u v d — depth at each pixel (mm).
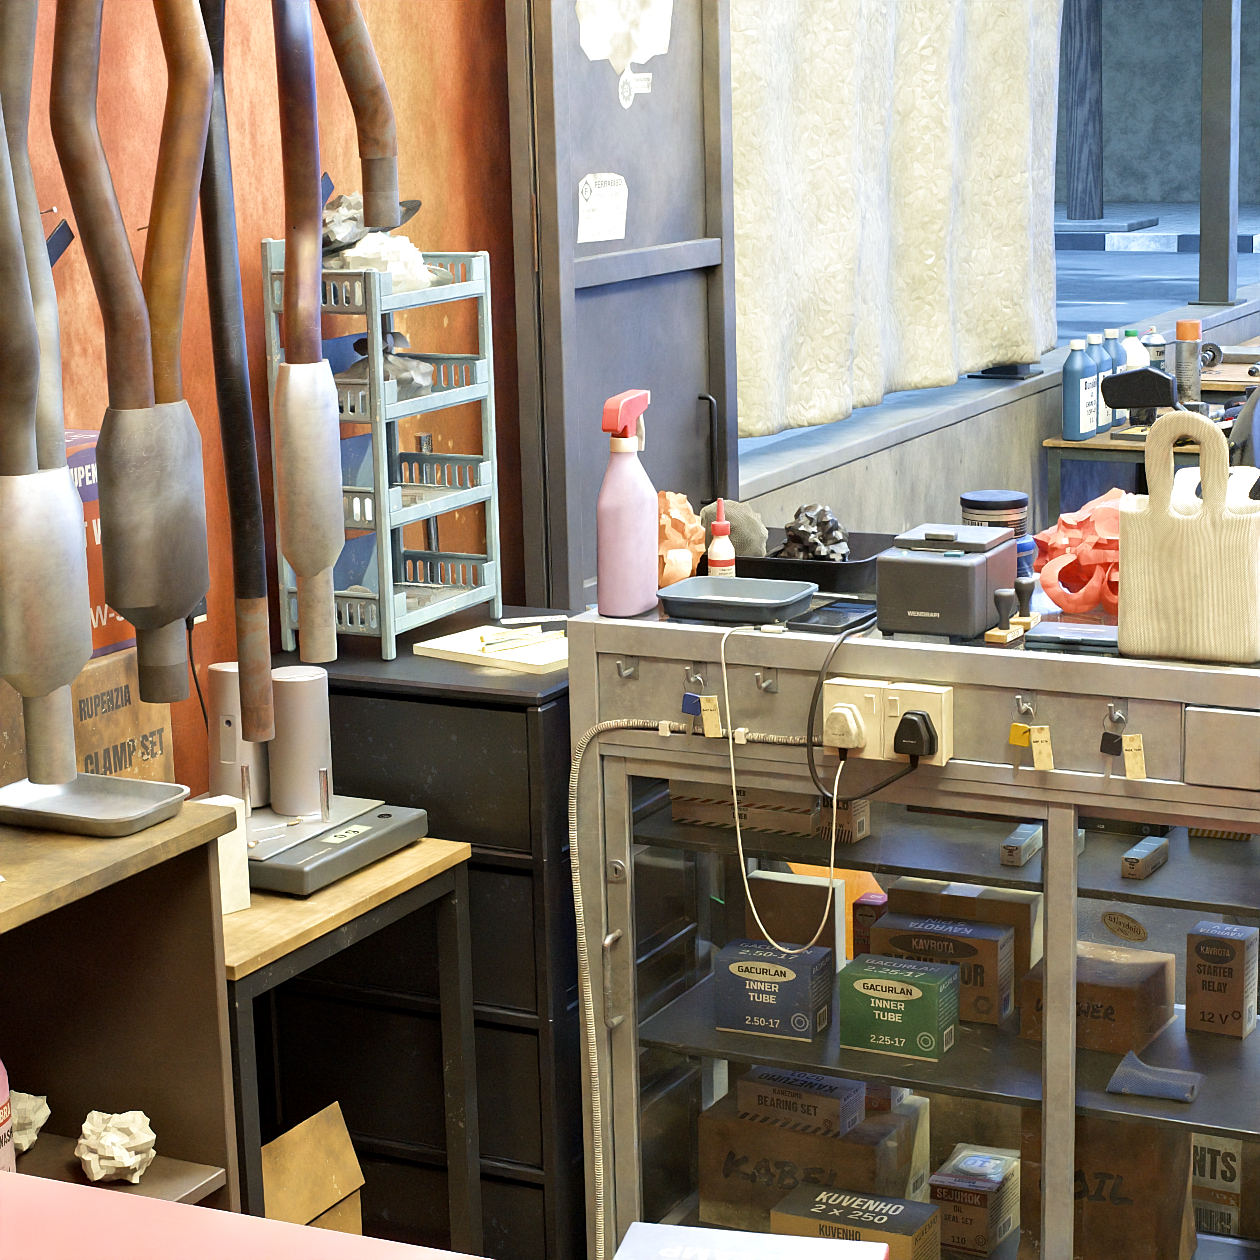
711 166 4325
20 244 2538
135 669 3075
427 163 3906
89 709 3008
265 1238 251
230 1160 2939
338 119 3695
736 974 3416
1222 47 7787
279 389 3027
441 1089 3493
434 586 3679
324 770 3277
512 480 4191
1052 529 3335
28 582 2615
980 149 5951
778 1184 3559
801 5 5107
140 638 2834
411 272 3537
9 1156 2849
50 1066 3028
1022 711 3010
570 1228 3469
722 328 4371
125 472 2751
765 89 4981
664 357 4266
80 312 3238
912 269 5756
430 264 3933
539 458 3986
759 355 5044
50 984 3004
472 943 3426
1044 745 3013
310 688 3292
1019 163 6012
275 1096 3608
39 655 2633
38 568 2618
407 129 3852
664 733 3243
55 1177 2925
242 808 3091
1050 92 6246
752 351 5034
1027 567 3381
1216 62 7803
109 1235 252
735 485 4446
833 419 5286
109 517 2766
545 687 3328
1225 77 7800
